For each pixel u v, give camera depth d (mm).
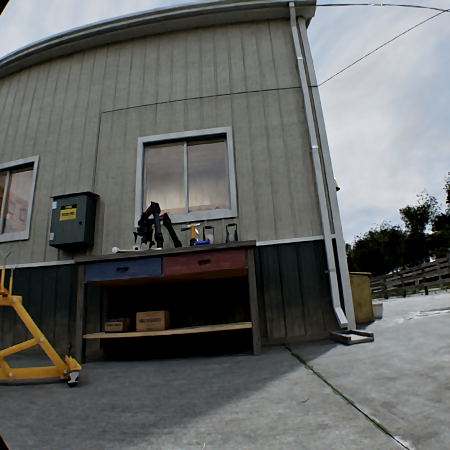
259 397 1150
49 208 3304
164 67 3728
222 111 3497
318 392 1116
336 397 1020
